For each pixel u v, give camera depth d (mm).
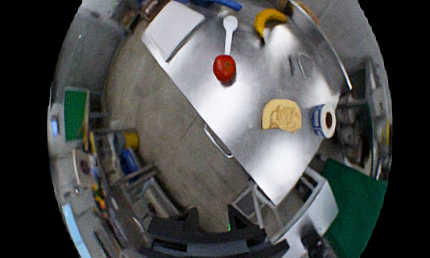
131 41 1391
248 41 260
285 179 264
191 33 287
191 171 1239
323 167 779
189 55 293
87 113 866
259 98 267
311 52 219
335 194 420
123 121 1469
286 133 258
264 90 263
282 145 262
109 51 1204
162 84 1251
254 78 266
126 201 615
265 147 271
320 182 293
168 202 1095
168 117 1255
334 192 443
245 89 272
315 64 220
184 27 278
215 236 52
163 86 1249
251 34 256
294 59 229
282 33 236
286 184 264
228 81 252
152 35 304
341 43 304
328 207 253
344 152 625
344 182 367
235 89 276
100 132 668
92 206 774
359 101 219
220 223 1223
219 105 286
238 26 261
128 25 1102
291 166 259
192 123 1201
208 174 1203
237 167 1142
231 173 1157
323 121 188
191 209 97
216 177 1189
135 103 1371
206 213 1246
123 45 1466
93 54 715
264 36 249
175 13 281
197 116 1186
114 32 1002
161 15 293
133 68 1368
